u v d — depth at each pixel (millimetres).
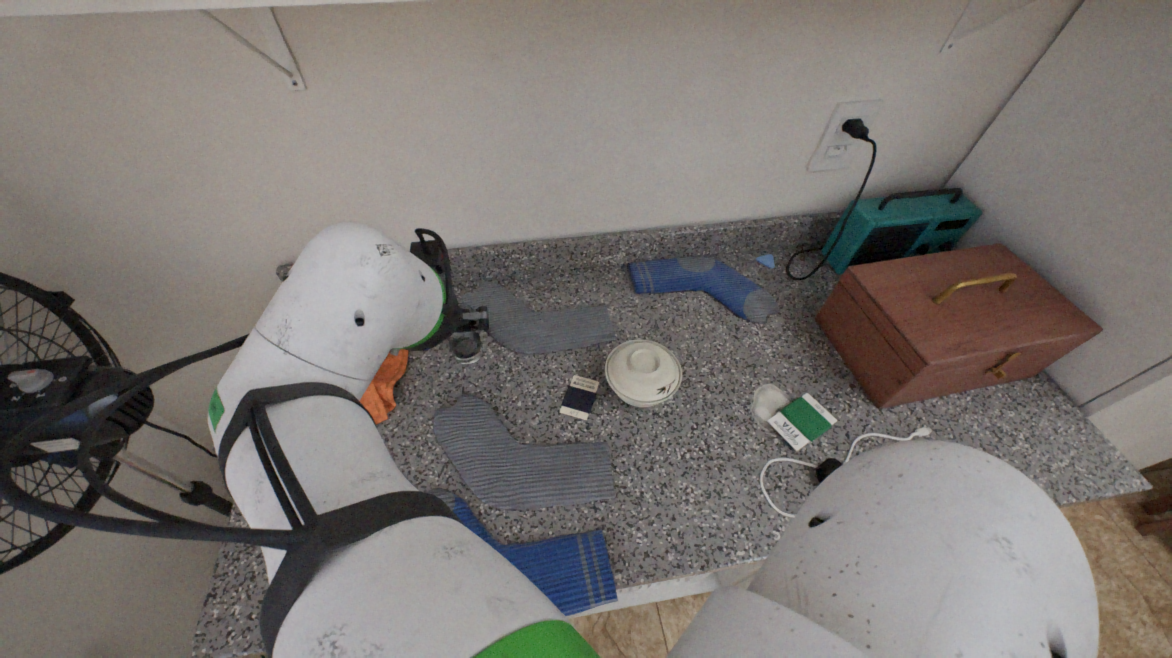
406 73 613
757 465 666
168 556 1104
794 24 644
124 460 739
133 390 308
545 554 579
